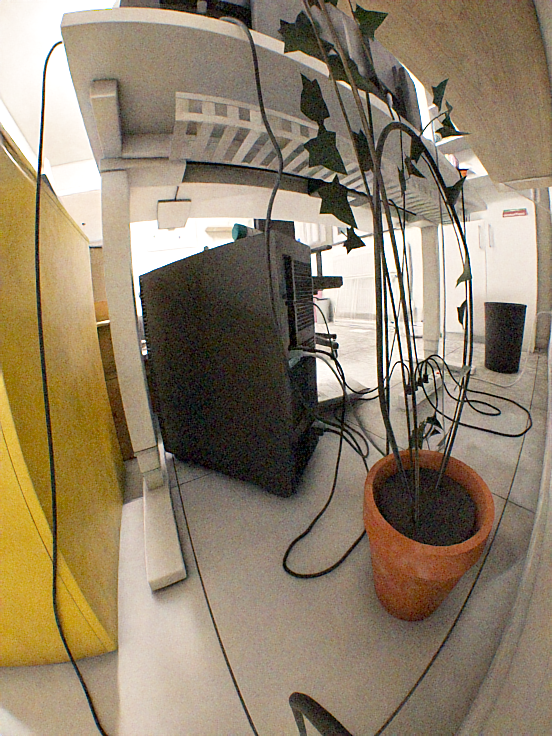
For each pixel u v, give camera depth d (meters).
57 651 0.171
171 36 0.202
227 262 0.467
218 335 0.512
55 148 1.915
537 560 0.193
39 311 0.182
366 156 0.176
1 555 0.140
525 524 0.300
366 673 0.206
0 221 0.137
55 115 1.481
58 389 0.280
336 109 0.402
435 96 0.194
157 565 0.341
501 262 1.280
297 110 0.405
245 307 0.468
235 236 0.466
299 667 0.228
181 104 0.283
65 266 0.346
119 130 0.315
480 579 0.260
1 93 0.802
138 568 0.362
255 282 0.447
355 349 1.804
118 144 0.348
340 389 0.889
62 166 2.262
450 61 0.275
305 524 0.459
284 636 0.268
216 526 0.469
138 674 0.201
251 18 0.307
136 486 0.585
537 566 0.186
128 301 0.449
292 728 0.162
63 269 0.336
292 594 0.327
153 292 0.591
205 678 0.214
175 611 0.298
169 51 0.224
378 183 0.135
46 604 0.170
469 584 0.262
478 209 0.884
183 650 0.245
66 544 0.203
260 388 0.489
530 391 0.747
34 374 0.212
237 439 0.547
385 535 0.232
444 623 0.228
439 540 0.215
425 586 0.208
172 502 0.535
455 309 1.684
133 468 0.662
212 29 0.211
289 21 0.359
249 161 0.461
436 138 1.515
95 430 0.433
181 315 0.555
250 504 0.525
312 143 0.141
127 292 0.445
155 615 0.287
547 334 1.203
